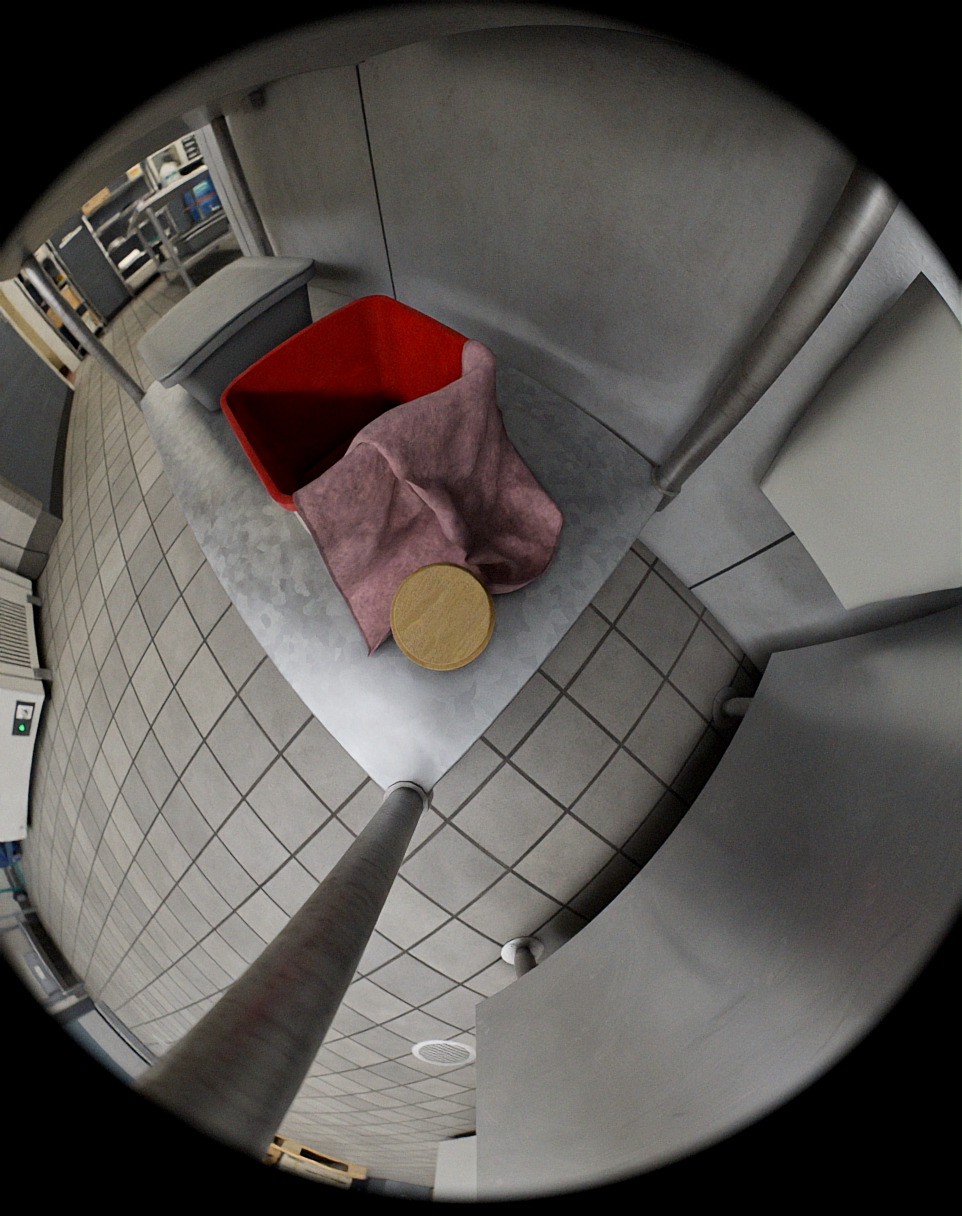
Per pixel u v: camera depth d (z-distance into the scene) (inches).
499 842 20.05
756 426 10.79
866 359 3.24
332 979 2.73
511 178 7.80
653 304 10.17
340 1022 14.16
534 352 18.02
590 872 19.17
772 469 10.15
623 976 8.19
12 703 12.61
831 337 4.61
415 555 15.09
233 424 8.87
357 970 16.63
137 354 38.90
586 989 8.76
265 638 14.48
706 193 3.84
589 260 10.24
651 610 23.76
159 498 27.29
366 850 6.98
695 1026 3.25
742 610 20.13
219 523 16.03
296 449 14.59
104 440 31.71
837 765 7.20
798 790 8.62
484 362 9.01
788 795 9.02
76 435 34.30
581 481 16.19
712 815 12.87
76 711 21.15
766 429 10.41
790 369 7.30
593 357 15.35
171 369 12.07
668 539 22.22
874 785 4.62
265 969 2.27
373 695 13.89
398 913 18.49
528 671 14.08
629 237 7.92
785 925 4.30
